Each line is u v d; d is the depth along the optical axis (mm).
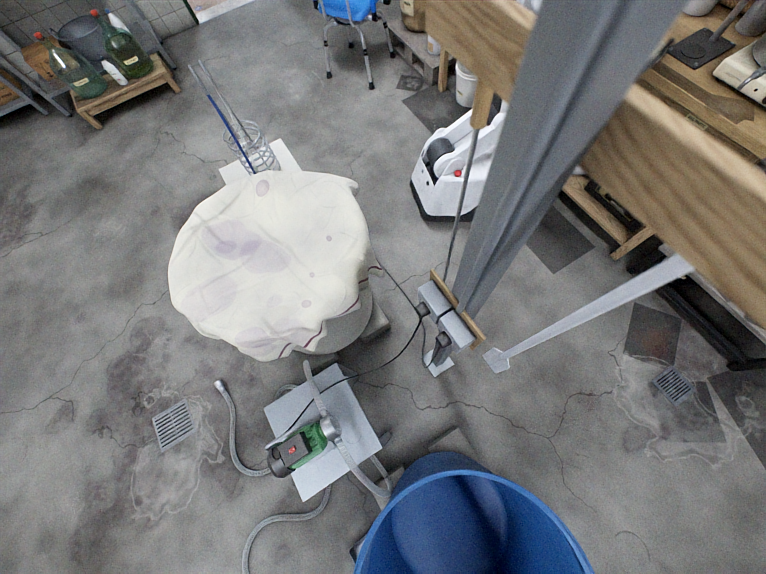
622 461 1471
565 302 1765
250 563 1436
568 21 172
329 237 1073
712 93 1100
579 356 1655
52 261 2134
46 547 1521
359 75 2579
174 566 1454
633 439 1500
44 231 2234
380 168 2211
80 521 1551
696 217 221
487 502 1345
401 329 1780
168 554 1473
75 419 1734
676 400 1543
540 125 205
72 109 2698
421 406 1624
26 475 1648
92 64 2575
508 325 1742
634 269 1754
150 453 1641
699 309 1696
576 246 1883
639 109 216
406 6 2338
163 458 1627
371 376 1698
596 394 1583
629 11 147
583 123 215
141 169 2381
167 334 1876
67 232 2215
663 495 1412
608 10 143
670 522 1376
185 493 1560
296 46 2779
